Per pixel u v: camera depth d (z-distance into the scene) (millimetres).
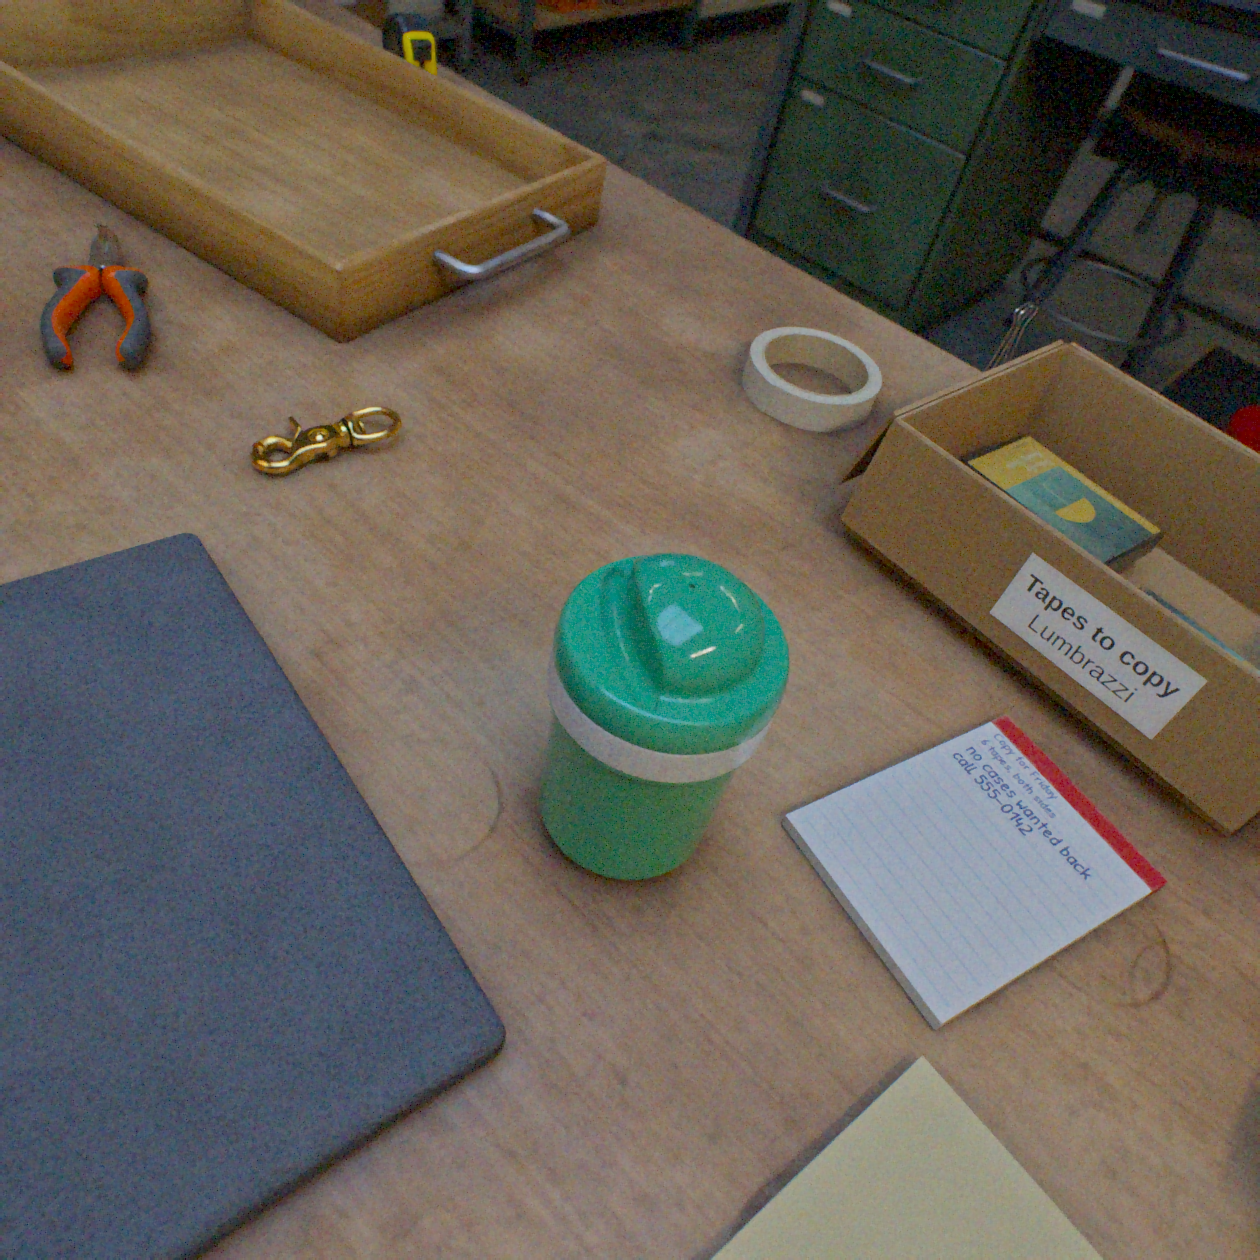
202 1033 342
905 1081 386
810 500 637
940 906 439
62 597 458
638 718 334
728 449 660
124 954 355
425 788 445
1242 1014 439
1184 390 2366
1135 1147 391
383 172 823
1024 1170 372
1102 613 501
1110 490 668
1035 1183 369
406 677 485
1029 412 689
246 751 419
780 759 490
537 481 604
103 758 406
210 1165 317
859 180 2226
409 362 664
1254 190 2343
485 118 847
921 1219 354
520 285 757
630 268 804
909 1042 403
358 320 665
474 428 628
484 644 508
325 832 400
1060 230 3095
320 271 637
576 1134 359
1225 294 2964
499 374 673
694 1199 351
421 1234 331
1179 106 2056
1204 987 444
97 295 645
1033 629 530
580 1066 375
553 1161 352
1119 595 493
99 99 820
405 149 859
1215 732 478
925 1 1974
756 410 696
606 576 378
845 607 573
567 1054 377
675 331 750
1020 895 450
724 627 338
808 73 2193
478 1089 364
